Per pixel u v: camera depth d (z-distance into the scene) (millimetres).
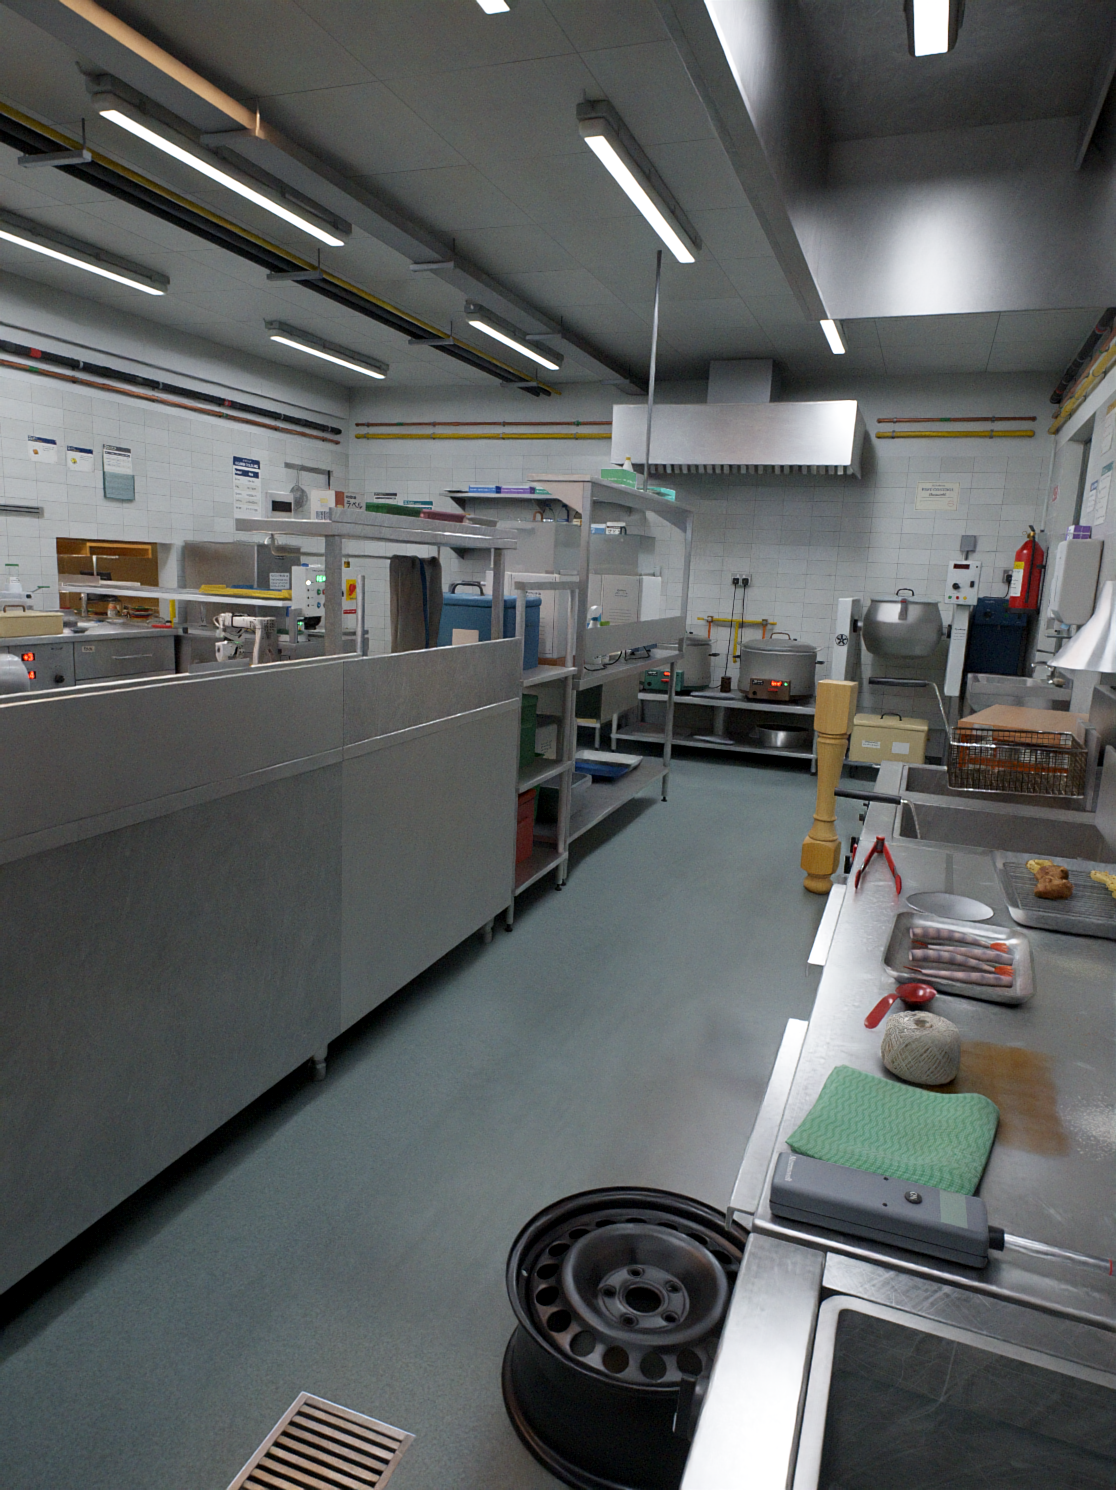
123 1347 1608
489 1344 1644
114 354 5682
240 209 3929
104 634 4889
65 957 1580
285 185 3616
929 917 1397
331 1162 2111
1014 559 6415
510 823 3292
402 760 2547
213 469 6561
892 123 2386
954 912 1474
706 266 4368
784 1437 567
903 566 6659
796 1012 2935
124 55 2558
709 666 6850
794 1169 772
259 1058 2102
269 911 2077
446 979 3050
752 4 1562
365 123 3097
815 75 2175
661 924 3608
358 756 2343
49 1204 1607
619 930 3528
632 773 5271
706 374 6743
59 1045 1588
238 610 6274
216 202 3865
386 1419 1495
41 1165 1582
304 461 7477
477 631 3416
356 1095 2375
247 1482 1388
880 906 1485
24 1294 1712
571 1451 1414
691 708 7337
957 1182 784
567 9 2416
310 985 2256
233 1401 1515
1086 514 4458
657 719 7444
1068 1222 770
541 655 3886
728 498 6999
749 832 4947
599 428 7251
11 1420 1470
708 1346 1661
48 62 2820
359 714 2323
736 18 1478
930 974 1219
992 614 6145
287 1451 1448
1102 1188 815
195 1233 1877
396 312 5082
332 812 2263
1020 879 1651
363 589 3466
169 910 1792
